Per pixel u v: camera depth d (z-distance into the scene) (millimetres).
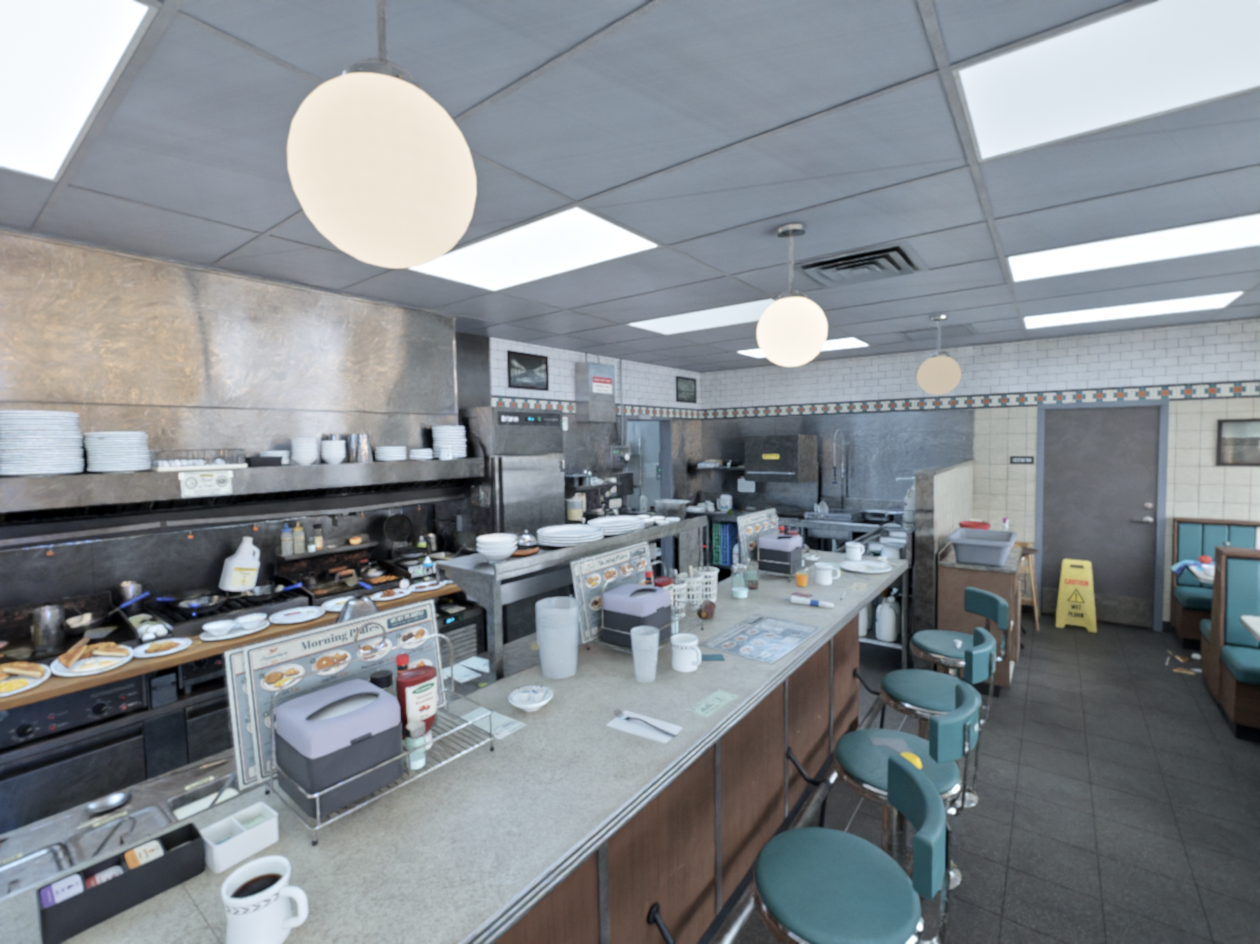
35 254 2388
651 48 1316
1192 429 4833
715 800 1938
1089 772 2953
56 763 2308
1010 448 5639
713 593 2447
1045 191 2126
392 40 1275
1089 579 5118
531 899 895
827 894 1244
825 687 2878
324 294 3338
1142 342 5001
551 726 1396
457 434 3892
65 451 2306
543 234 2495
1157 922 2033
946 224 2447
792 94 1503
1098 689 3907
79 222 2257
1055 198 2190
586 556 2024
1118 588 5193
